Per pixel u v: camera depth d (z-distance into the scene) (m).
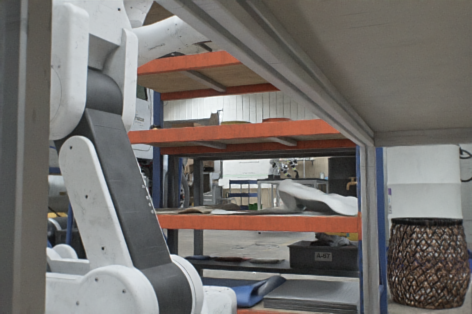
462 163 4.258
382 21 0.505
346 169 6.409
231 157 3.110
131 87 1.027
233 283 2.489
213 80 2.523
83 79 0.902
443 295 2.415
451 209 3.726
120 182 0.896
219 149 2.670
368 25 0.517
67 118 0.882
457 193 3.781
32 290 0.176
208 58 2.079
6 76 0.178
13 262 0.171
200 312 0.934
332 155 2.872
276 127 1.946
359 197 1.805
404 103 0.970
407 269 2.490
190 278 0.920
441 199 3.709
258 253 4.759
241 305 1.970
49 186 5.678
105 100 0.956
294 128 1.918
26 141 0.176
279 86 0.621
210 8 0.358
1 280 0.172
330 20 0.501
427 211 3.712
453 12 0.481
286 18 0.495
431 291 2.415
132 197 0.907
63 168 0.905
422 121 1.218
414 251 2.478
